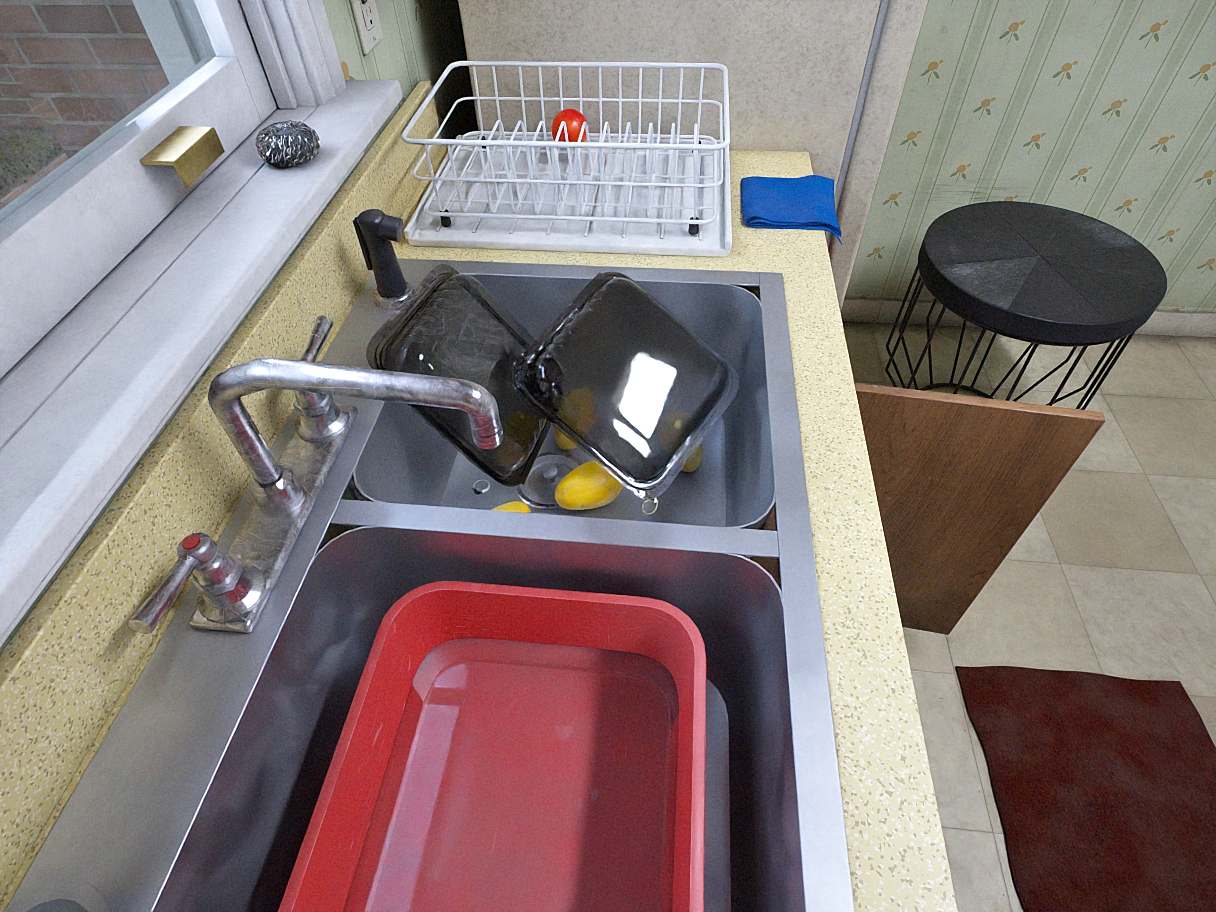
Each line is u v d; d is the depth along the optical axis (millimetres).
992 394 1996
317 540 622
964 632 1527
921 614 1382
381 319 838
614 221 915
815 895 430
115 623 524
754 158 1097
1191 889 1192
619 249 921
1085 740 1361
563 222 961
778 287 858
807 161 1085
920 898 431
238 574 554
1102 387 2029
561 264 906
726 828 617
